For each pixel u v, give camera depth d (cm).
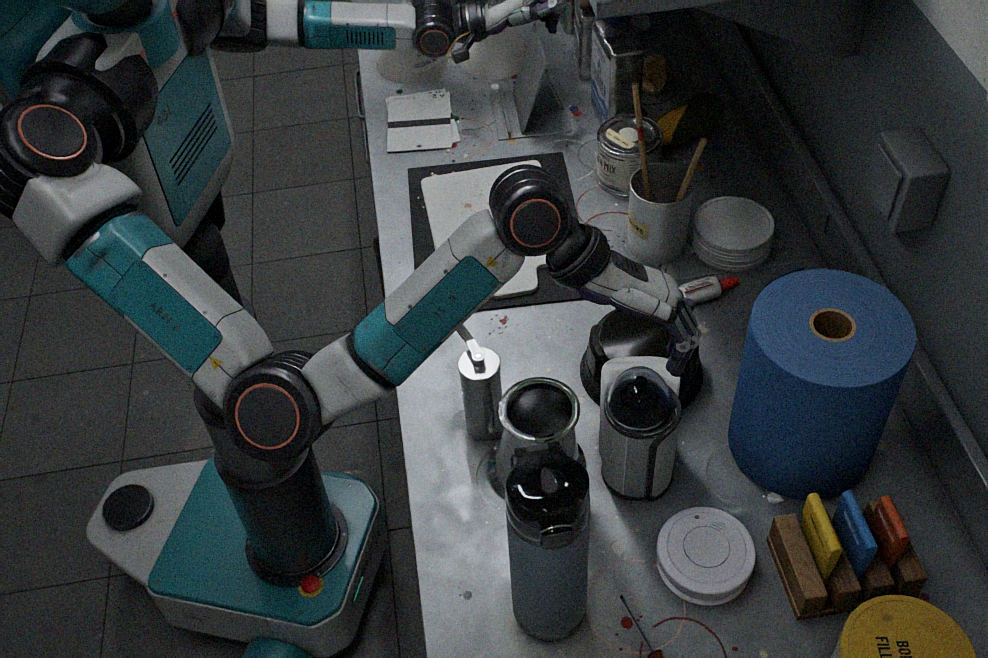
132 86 106.2
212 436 162.1
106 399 249.9
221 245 138.0
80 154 99.4
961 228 111.7
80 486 233.2
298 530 179.9
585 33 168.4
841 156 139.6
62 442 241.8
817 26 124.8
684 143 162.9
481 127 168.2
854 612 99.5
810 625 108.3
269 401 97.9
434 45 165.8
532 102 161.5
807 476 114.6
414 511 120.0
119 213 99.9
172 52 112.9
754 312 109.7
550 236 93.5
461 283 95.1
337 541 193.4
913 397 122.5
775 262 144.3
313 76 337.3
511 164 159.5
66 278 278.9
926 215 116.1
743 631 108.2
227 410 99.0
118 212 100.0
